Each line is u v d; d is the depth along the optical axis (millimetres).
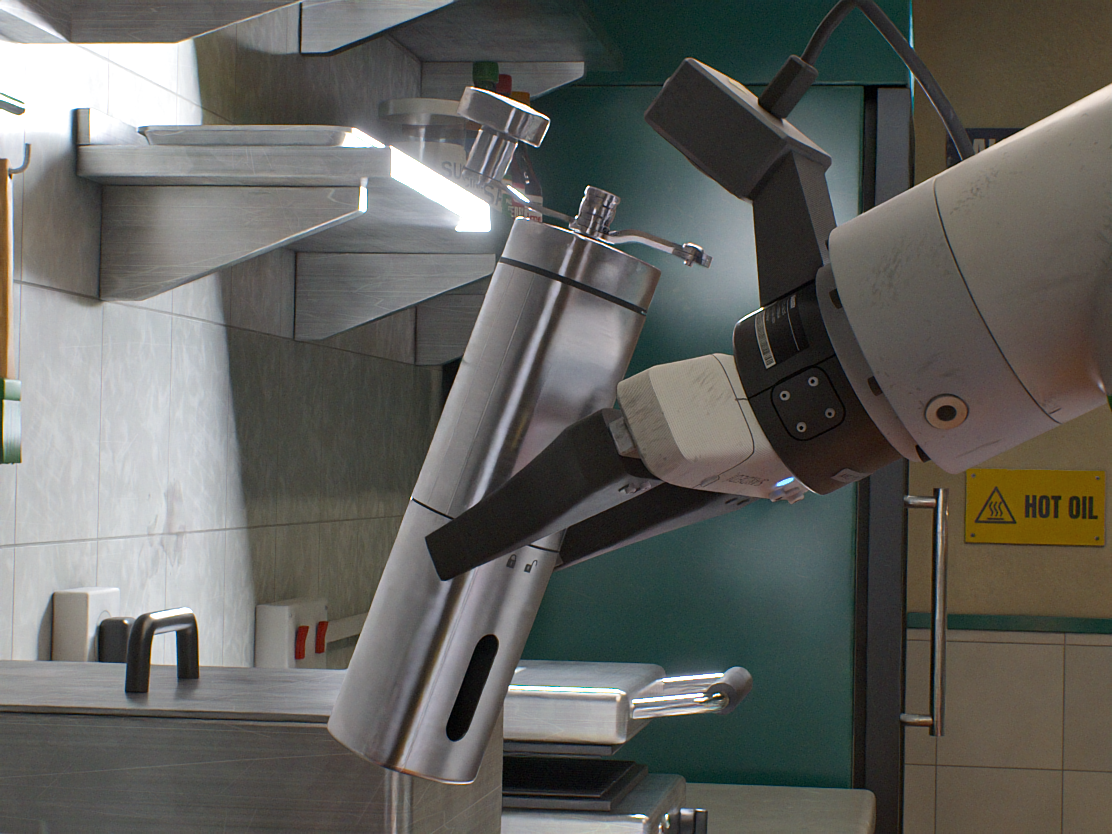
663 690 2433
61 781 1211
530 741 2187
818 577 3626
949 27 4300
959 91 4296
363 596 3238
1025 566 4265
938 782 4273
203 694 1293
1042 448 4265
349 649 3166
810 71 786
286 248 2828
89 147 2136
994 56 4289
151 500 2360
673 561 3655
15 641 2019
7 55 1980
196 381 2495
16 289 2007
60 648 2097
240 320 2648
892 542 3612
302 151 2110
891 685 3608
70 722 1211
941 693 3633
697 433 732
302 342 2906
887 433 743
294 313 2867
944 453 739
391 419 3385
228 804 1200
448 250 2805
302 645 2760
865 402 738
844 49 3636
